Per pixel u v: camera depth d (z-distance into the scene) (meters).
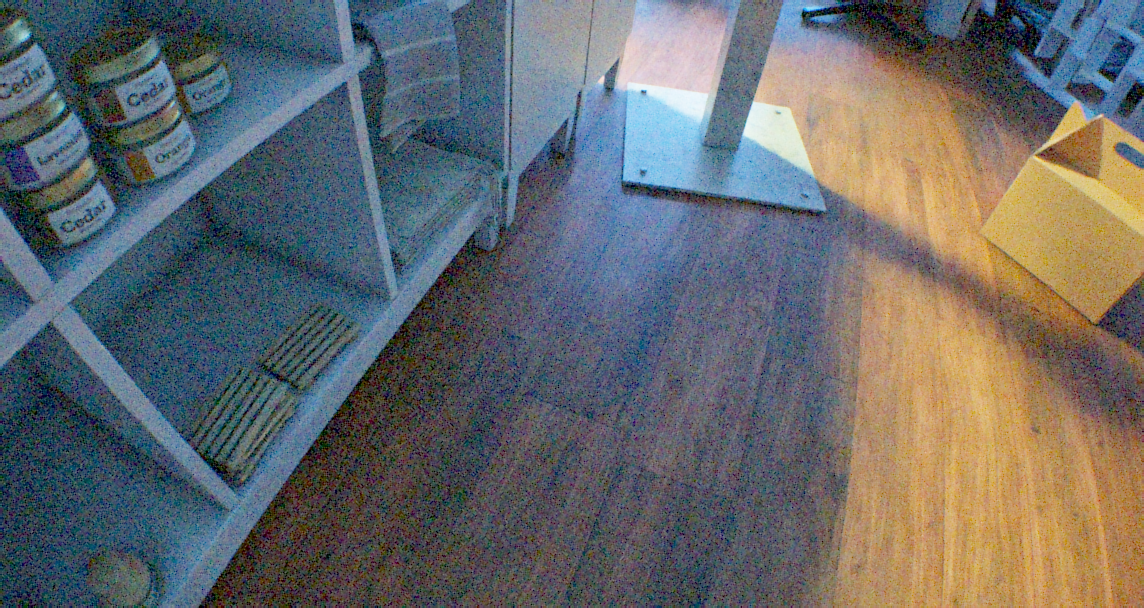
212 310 0.781
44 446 0.600
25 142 0.287
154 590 0.502
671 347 1.067
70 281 0.334
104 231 0.362
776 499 0.876
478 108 0.978
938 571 0.799
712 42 2.052
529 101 1.052
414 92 0.666
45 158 0.300
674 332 1.092
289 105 0.494
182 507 0.585
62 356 0.409
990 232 1.390
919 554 0.819
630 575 0.781
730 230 1.310
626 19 1.488
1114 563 0.802
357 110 0.595
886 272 1.268
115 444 0.621
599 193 1.356
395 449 0.879
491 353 1.022
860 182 1.512
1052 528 0.851
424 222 0.876
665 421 0.959
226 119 0.467
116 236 0.362
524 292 1.126
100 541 0.539
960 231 1.416
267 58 0.549
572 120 1.391
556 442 0.916
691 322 1.112
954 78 2.180
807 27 2.313
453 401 0.949
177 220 0.809
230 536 0.609
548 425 0.936
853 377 1.053
